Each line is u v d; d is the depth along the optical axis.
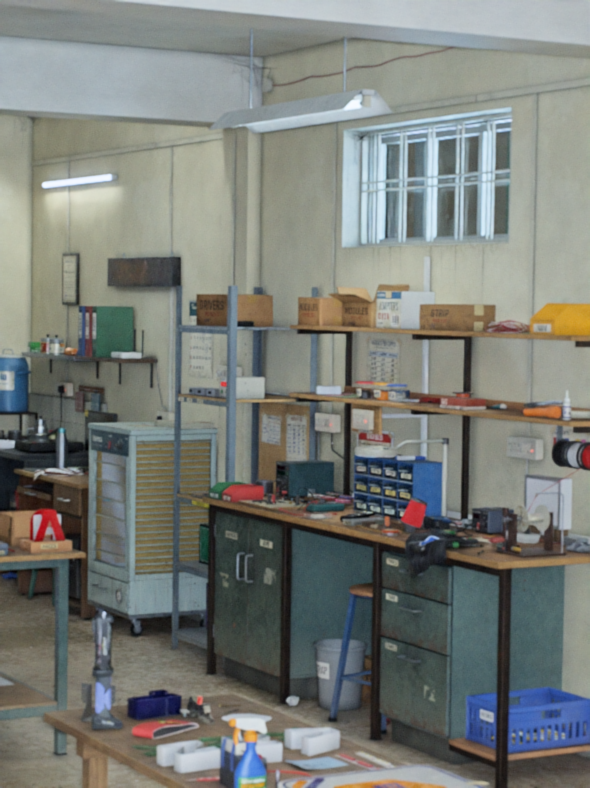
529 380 8.038
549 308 7.531
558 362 7.877
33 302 13.005
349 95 7.876
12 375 12.672
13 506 12.890
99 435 10.596
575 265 7.771
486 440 8.335
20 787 7.125
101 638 5.839
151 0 5.972
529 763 7.614
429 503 8.365
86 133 12.172
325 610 8.783
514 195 8.134
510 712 7.258
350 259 9.327
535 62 7.994
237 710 6.148
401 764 5.467
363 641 8.888
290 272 9.856
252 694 8.853
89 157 12.104
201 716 5.980
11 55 9.432
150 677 9.212
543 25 6.679
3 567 7.484
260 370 10.106
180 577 10.404
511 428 8.171
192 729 5.869
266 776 5.121
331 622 8.801
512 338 8.158
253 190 10.102
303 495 9.323
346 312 8.783
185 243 10.932
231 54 9.990
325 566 8.771
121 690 8.900
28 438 12.353
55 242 12.648
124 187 11.666
